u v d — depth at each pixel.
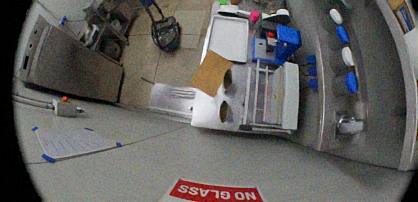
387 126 0.176
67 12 0.678
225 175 0.318
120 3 1.608
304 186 0.233
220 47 1.010
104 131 0.412
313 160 0.431
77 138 0.220
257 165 0.412
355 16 0.331
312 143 0.673
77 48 0.799
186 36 2.010
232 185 0.258
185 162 0.370
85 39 1.059
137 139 0.476
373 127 0.253
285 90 0.713
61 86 0.634
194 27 2.040
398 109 0.129
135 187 0.170
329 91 0.352
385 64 0.202
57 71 0.551
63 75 0.651
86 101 1.125
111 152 0.267
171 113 1.688
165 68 1.918
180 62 1.935
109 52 1.618
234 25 1.048
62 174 0.065
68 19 0.764
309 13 0.421
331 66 0.368
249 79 0.909
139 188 0.172
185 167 0.332
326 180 0.234
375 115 0.253
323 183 0.223
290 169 0.362
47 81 0.412
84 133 0.282
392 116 0.156
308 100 0.808
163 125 1.041
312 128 0.709
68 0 0.575
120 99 1.827
